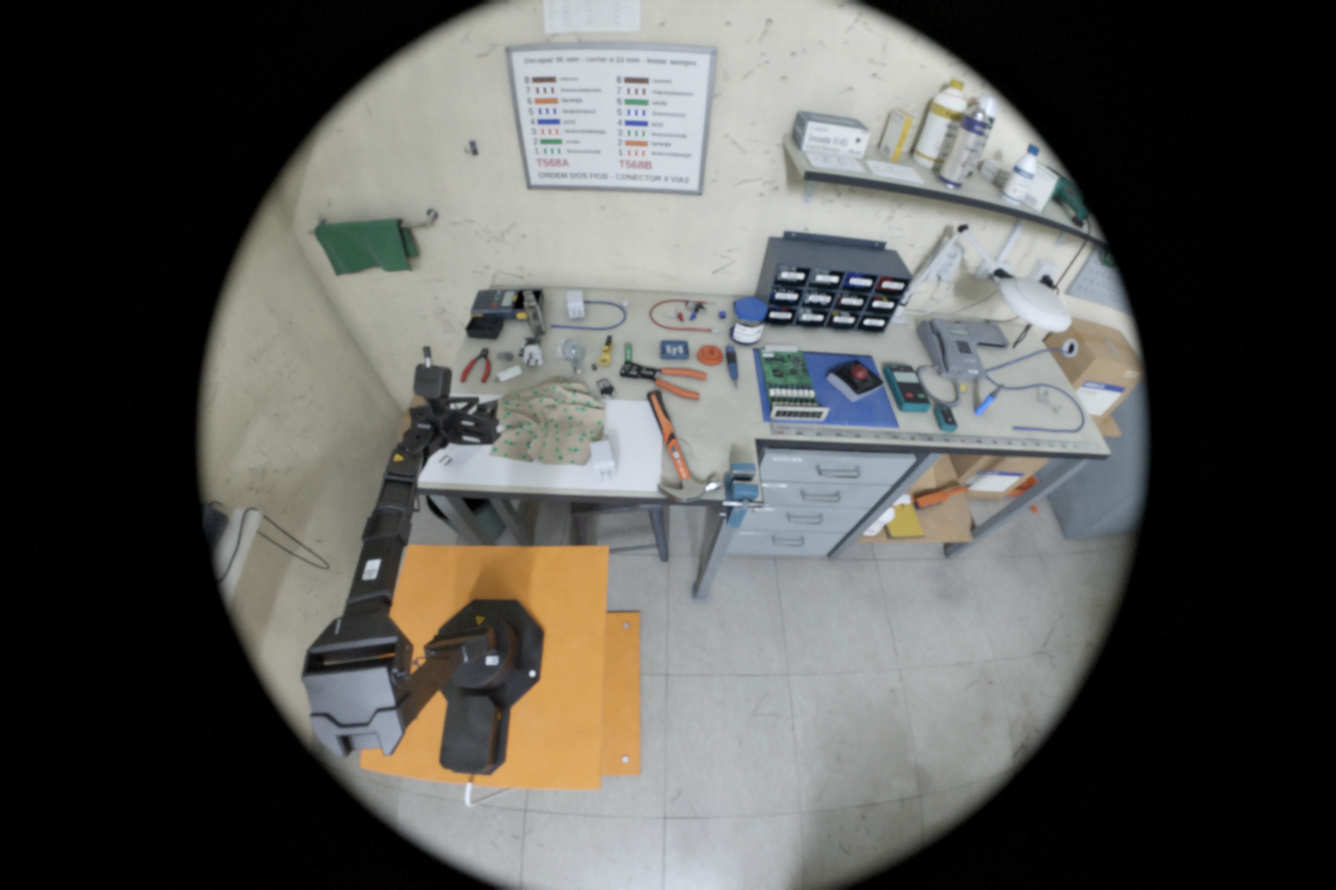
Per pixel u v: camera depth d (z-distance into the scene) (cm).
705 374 108.5
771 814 120.5
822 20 73.1
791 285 113.6
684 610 159.0
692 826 117.9
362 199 104.6
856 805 121.8
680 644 151.7
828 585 167.5
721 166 101.2
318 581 130.0
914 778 126.2
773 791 124.6
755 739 134.1
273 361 108.9
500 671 64.9
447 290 131.2
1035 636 155.7
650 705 139.1
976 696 142.4
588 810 119.0
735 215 111.8
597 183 103.9
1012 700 140.7
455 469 89.4
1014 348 120.1
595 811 119.0
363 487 156.1
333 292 129.5
